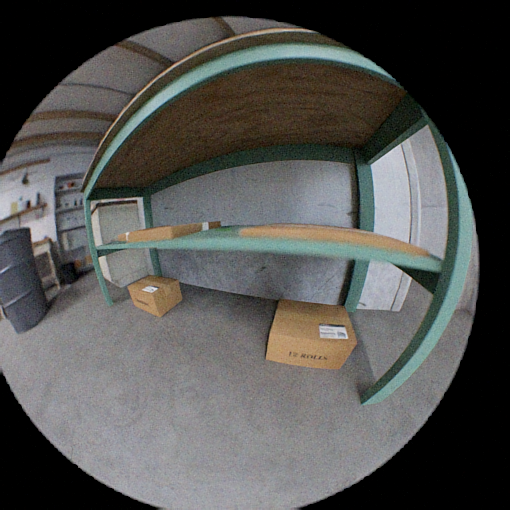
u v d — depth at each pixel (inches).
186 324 26.34
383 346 11.98
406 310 15.51
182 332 24.10
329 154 16.52
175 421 8.74
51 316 20.06
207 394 12.80
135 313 29.24
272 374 14.99
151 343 20.81
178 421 8.81
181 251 41.72
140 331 23.48
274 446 5.60
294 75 3.49
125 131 8.58
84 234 67.06
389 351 10.38
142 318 27.60
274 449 5.24
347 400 7.76
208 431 7.99
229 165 26.04
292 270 28.88
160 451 4.47
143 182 33.91
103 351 16.52
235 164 25.43
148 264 53.23
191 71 3.50
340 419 5.89
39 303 17.38
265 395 12.16
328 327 14.48
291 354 15.28
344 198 19.15
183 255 41.86
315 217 23.28
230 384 14.22
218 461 4.39
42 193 26.02
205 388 13.65
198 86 4.65
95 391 8.71
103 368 13.18
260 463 3.86
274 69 3.32
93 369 12.14
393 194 12.57
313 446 4.18
